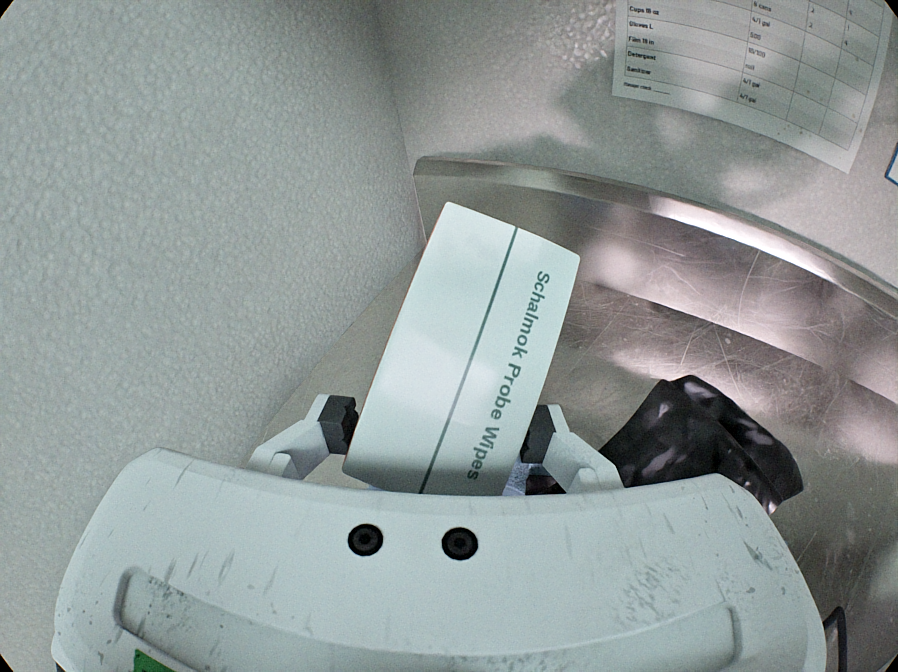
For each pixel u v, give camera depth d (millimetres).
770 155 145
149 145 118
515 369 107
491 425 104
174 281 166
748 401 182
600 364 229
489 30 191
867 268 127
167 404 179
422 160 291
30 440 81
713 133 165
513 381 107
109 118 88
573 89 202
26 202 62
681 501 65
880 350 122
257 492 66
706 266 207
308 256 269
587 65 181
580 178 228
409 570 54
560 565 55
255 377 253
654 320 248
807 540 103
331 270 300
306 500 67
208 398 213
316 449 104
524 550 59
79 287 106
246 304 226
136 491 56
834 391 160
